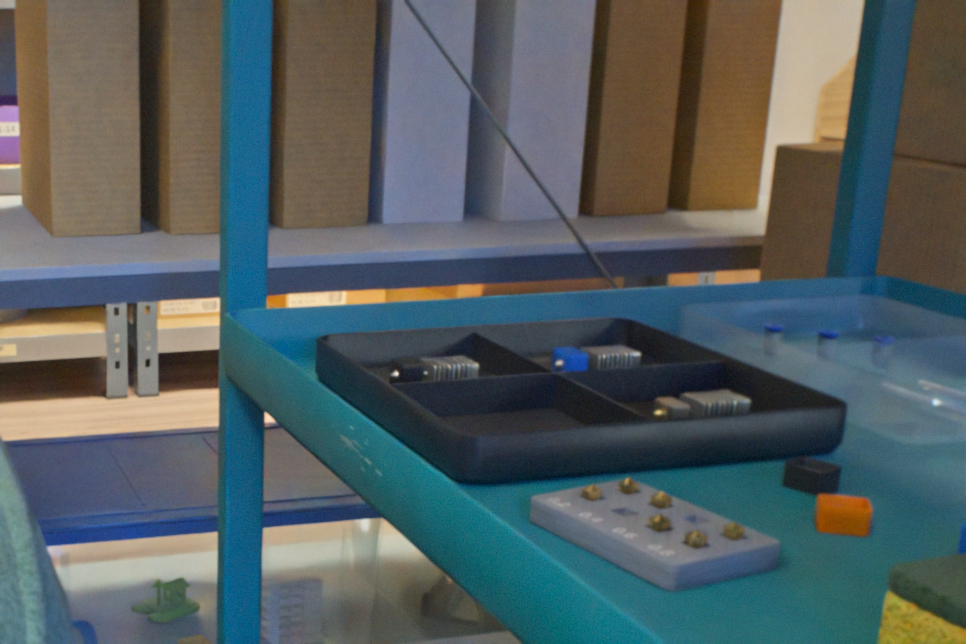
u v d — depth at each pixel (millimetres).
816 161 1029
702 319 880
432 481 529
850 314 906
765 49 1250
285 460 1327
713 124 1260
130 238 1140
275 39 1166
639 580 517
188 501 1219
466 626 1369
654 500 561
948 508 590
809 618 485
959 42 913
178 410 2522
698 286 873
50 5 1090
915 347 863
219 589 869
